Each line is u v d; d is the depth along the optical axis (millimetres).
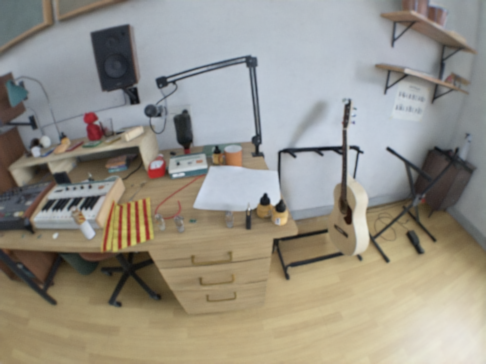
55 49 680
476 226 1213
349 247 1134
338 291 1099
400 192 1757
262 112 1124
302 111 1152
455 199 1402
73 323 833
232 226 620
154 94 967
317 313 996
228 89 1022
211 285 698
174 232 602
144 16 727
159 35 800
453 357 541
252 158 1003
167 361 769
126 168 938
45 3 479
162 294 1108
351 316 949
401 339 758
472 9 688
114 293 980
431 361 584
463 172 1184
